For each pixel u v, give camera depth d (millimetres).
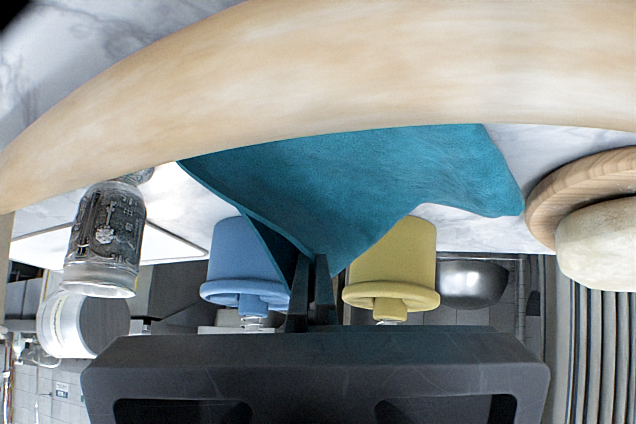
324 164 192
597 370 1222
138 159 110
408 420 104
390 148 175
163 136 99
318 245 187
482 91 76
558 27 60
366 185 209
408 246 268
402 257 267
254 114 91
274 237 179
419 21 67
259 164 183
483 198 181
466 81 75
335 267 198
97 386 78
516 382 90
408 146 172
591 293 1258
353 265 282
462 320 2074
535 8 59
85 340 334
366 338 97
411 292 263
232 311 2019
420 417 106
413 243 269
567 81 68
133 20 90
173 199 250
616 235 172
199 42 81
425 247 274
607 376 1216
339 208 215
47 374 2941
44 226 281
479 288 1660
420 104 83
